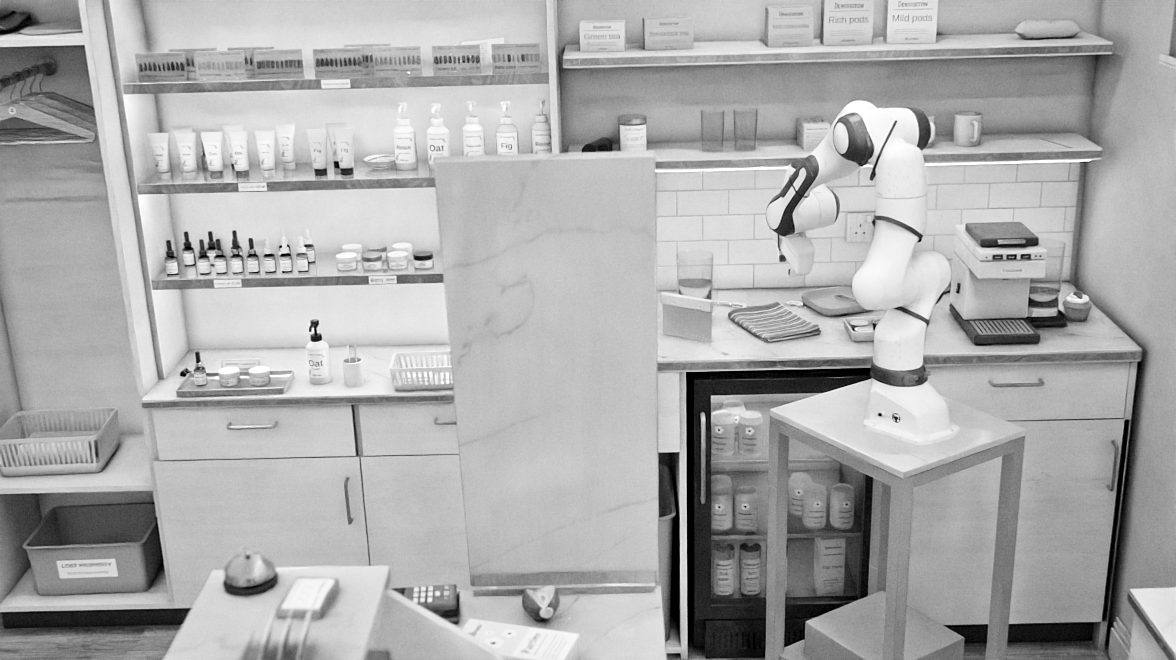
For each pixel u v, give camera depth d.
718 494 3.760
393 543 3.912
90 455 4.000
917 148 2.950
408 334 4.106
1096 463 3.622
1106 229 3.781
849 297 3.942
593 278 2.398
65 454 3.961
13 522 4.121
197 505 3.873
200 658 1.916
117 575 4.038
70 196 3.968
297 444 3.807
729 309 3.875
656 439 2.554
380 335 4.107
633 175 2.308
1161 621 2.537
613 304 2.422
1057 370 3.532
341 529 3.897
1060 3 3.782
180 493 3.860
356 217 3.982
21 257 4.031
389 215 3.980
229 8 3.780
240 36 3.806
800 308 3.867
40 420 4.210
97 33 3.491
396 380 3.741
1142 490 3.564
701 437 3.559
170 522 3.891
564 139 3.916
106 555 4.012
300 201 3.967
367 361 3.987
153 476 3.863
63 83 3.856
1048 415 3.575
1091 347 3.509
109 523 4.255
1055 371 3.533
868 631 3.347
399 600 2.134
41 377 4.161
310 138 3.731
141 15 3.769
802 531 4.229
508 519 2.639
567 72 3.851
